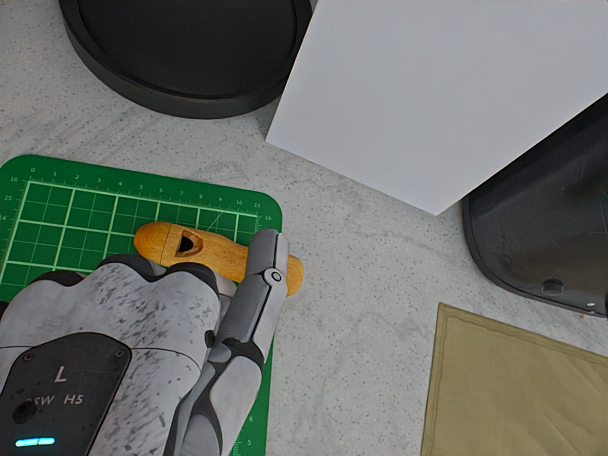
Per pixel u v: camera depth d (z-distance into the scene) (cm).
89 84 32.9
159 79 32.7
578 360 35.9
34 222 28.6
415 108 27.5
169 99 31.9
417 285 34.5
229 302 18.3
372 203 35.9
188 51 34.2
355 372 31.0
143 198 30.9
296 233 33.3
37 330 13.0
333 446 29.1
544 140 29.5
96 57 31.2
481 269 35.4
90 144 31.5
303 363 30.3
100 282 14.0
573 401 34.5
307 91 29.0
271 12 37.5
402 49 24.2
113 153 31.7
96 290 13.8
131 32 33.4
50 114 31.4
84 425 10.8
